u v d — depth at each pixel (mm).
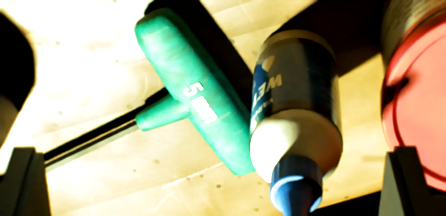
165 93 498
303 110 409
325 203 535
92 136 518
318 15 466
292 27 471
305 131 404
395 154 220
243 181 529
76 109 508
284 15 467
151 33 458
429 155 420
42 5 472
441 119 408
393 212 213
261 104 426
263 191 533
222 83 475
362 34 471
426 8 405
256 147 413
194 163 524
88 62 490
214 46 480
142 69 491
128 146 520
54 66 493
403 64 391
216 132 488
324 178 415
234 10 467
